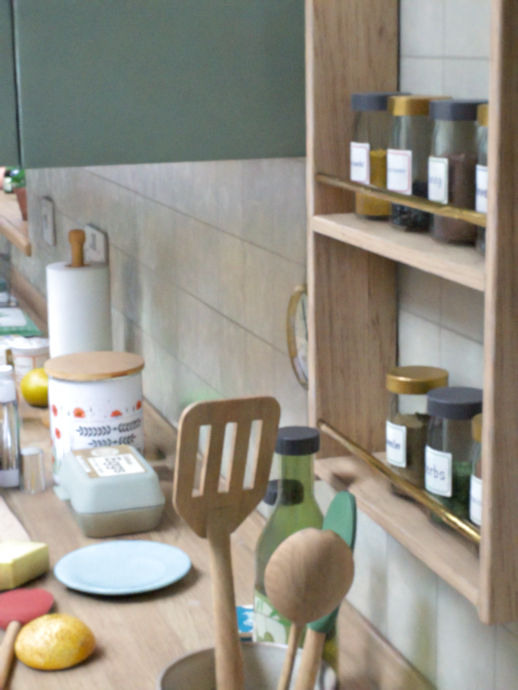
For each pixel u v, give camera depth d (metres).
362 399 1.151
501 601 0.866
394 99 0.980
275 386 1.471
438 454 0.963
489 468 0.846
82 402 1.753
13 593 1.451
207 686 0.988
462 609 1.076
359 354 1.142
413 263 0.926
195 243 1.727
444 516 0.917
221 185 1.600
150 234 1.949
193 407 0.935
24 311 2.754
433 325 1.084
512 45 0.794
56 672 1.291
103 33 1.087
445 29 1.022
